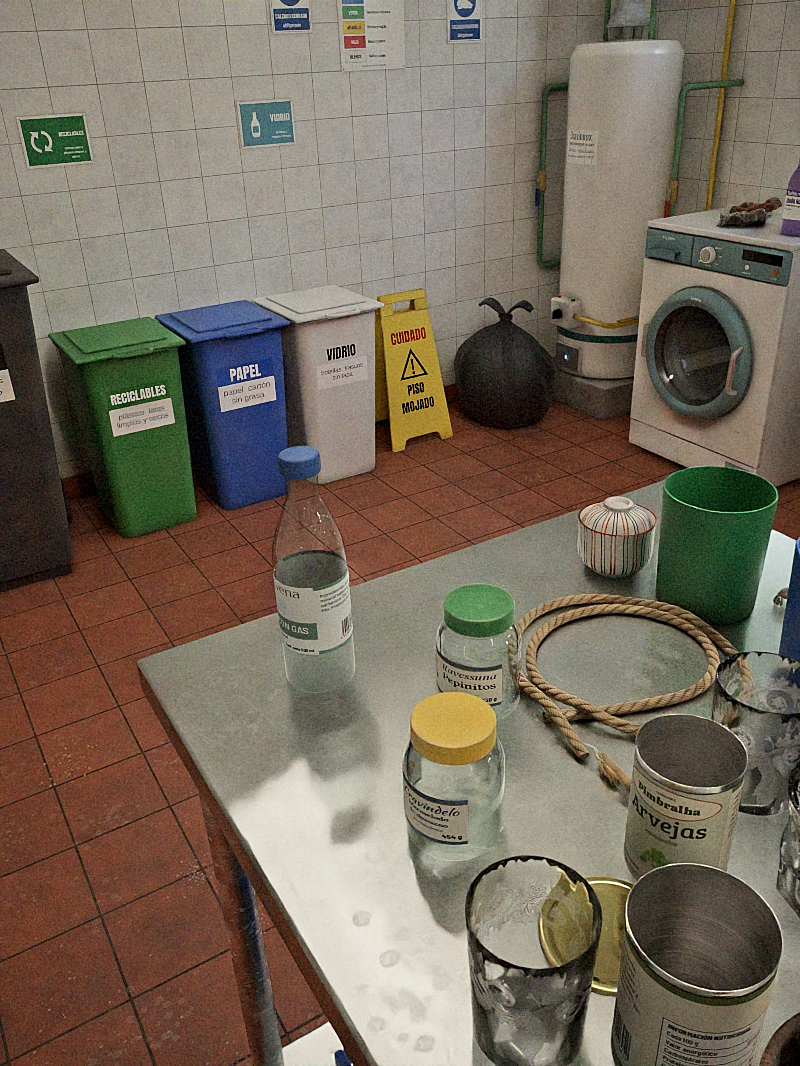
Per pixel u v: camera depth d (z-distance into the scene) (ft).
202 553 9.492
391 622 2.932
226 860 3.078
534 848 2.082
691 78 11.471
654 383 10.633
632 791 1.941
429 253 12.015
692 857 1.879
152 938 5.341
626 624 2.867
